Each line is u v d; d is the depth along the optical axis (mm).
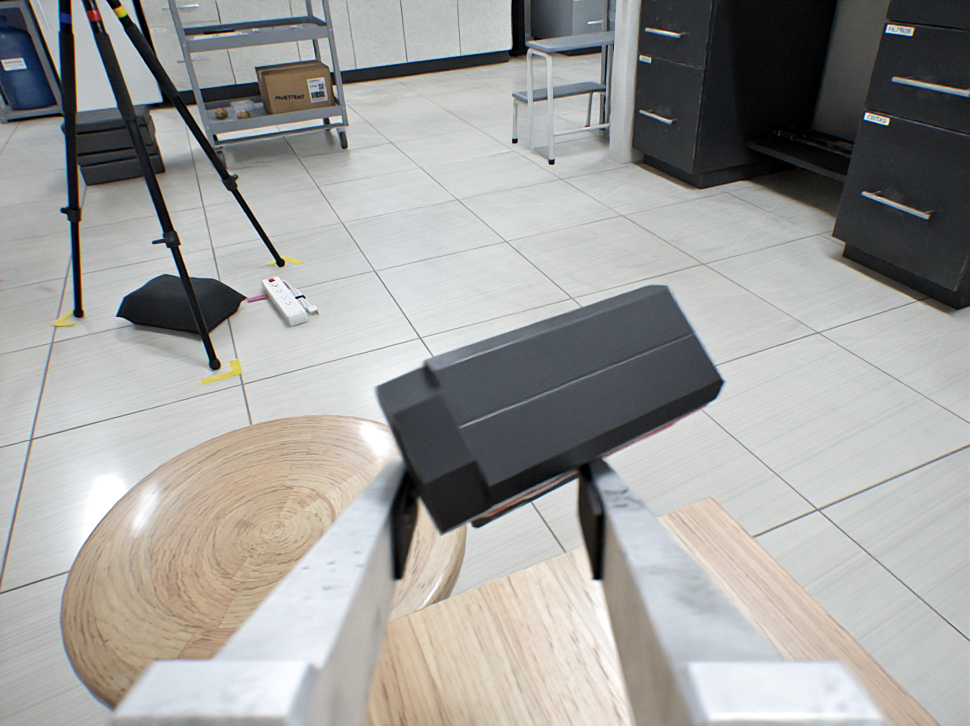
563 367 160
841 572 1104
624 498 146
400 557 146
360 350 1739
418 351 1723
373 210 2563
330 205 2633
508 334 162
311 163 3096
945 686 939
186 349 1784
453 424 142
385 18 4377
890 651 986
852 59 2417
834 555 1133
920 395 1477
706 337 1713
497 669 340
